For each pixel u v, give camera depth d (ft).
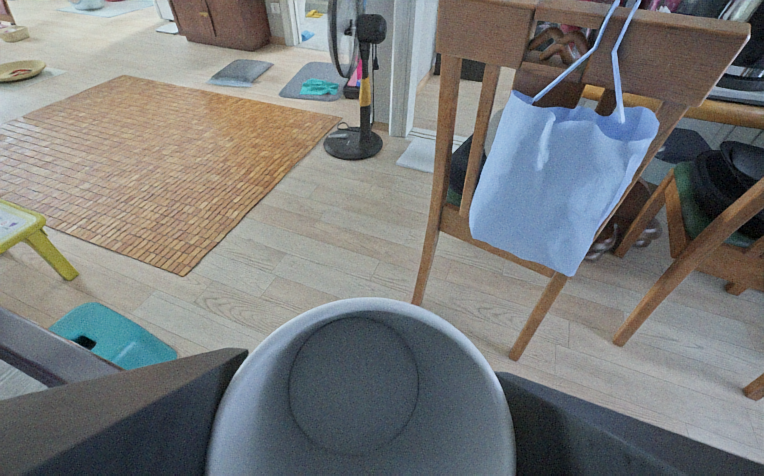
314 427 0.382
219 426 0.216
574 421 0.187
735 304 4.080
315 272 4.365
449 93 2.216
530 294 4.155
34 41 10.785
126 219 5.004
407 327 0.319
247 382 0.229
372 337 0.404
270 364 0.271
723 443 3.044
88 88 8.255
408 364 0.403
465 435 0.287
